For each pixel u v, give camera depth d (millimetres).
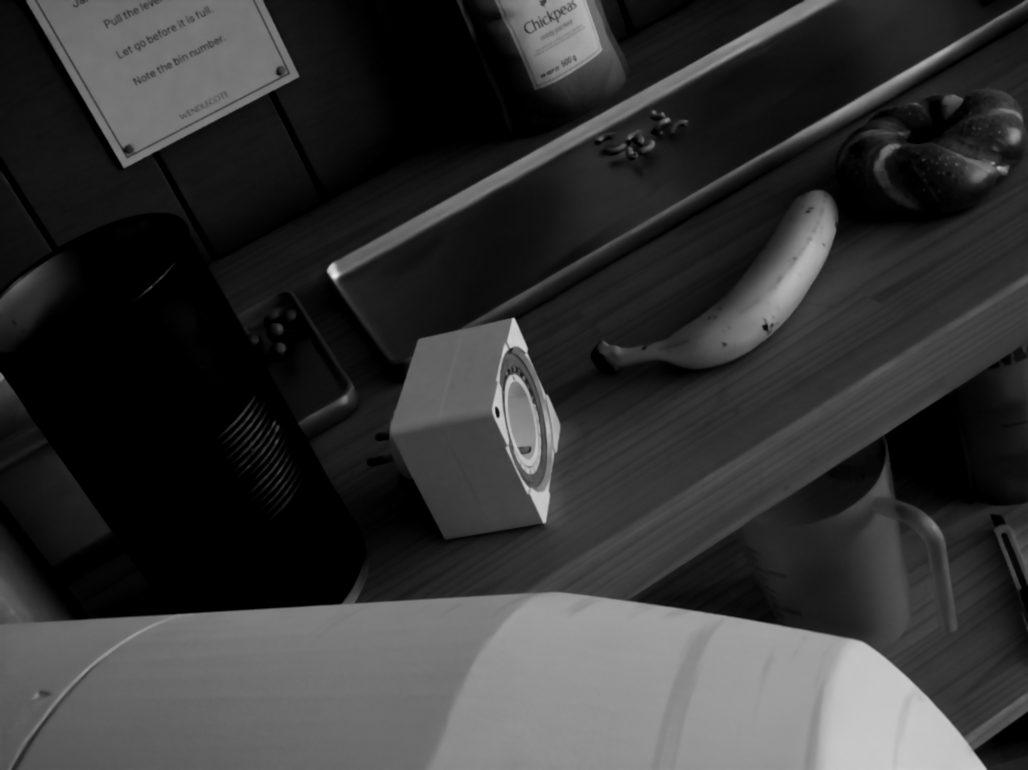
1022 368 974
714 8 1072
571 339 743
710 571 1105
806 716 145
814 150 821
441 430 593
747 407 638
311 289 914
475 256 861
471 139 1030
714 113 907
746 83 928
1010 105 727
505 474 603
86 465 546
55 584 622
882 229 722
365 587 630
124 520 564
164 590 591
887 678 160
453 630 170
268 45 958
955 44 839
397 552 643
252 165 991
